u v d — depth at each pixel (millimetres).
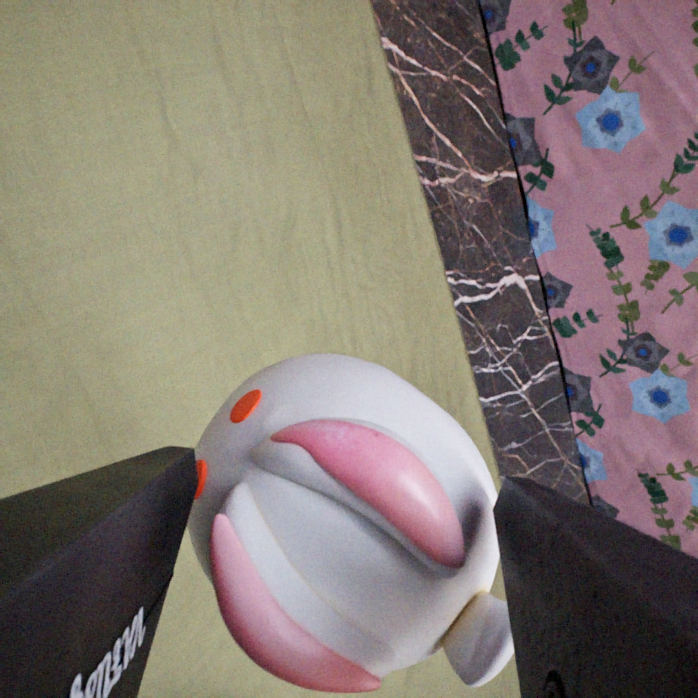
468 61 568
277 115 390
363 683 107
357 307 440
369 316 450
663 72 525
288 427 115
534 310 652
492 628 119
